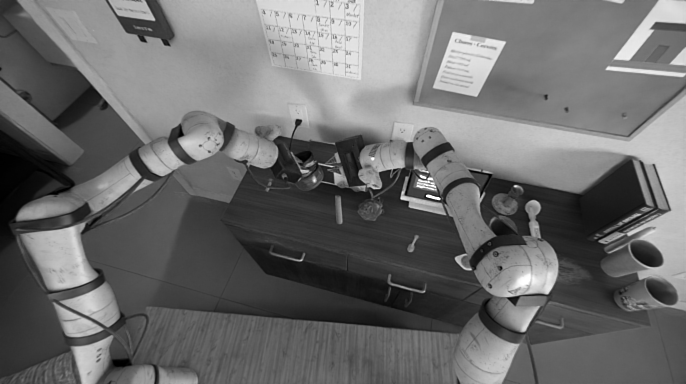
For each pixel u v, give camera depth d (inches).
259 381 36.32
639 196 32.76
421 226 40.92
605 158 37.19
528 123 34.97
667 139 32.93
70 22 40.56
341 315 64.99
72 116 98.67
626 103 30.24
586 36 26.20
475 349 20.41
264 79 40.71
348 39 32.43
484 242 18.39
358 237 40.14
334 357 37.62
